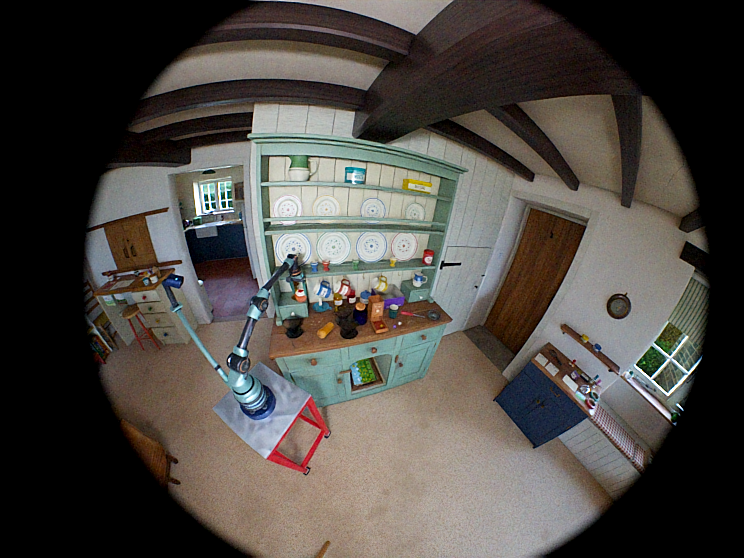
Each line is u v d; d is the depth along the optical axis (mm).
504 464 941
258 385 568
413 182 1027
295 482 714
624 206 677
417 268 1343
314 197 955
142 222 804
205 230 2762
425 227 1318
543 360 1157
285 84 441
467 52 161
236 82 335
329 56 335
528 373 1216
